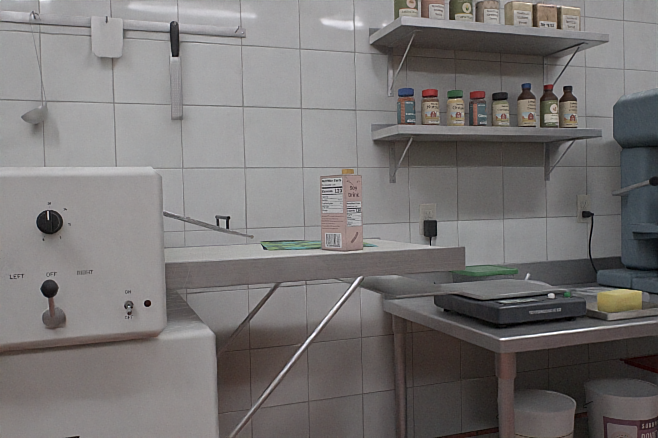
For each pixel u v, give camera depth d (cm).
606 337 170.6
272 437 215.7
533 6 232.9
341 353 223.8
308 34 217.5
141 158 199.4
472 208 241.1
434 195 235.4
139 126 199.0
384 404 229.9
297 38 216.2
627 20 265.3
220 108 207.6
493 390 245.9
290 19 215.2
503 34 215.7
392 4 228.1
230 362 210.3
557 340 165.0
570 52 245.2
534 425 191.3
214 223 207.6
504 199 246.0
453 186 238.2
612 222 264.5
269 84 213.1
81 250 115.7
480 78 241.3
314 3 218.0
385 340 229.6
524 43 229.0
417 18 202.8
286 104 215.3
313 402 220.6
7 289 111.7
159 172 201.4
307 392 219.7
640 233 232.9
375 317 228.1
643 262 240.0
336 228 157.9
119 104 196.9
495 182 244.5
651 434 204.7
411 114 213.9
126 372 122.6
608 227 263.8
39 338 113.6
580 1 256.8
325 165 220.5
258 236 212.8
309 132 218.3
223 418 209.8
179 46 202.8
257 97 211.8
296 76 216.3
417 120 232.4
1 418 115.3
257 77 211.7
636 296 186.3
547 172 252.0
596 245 261.8
